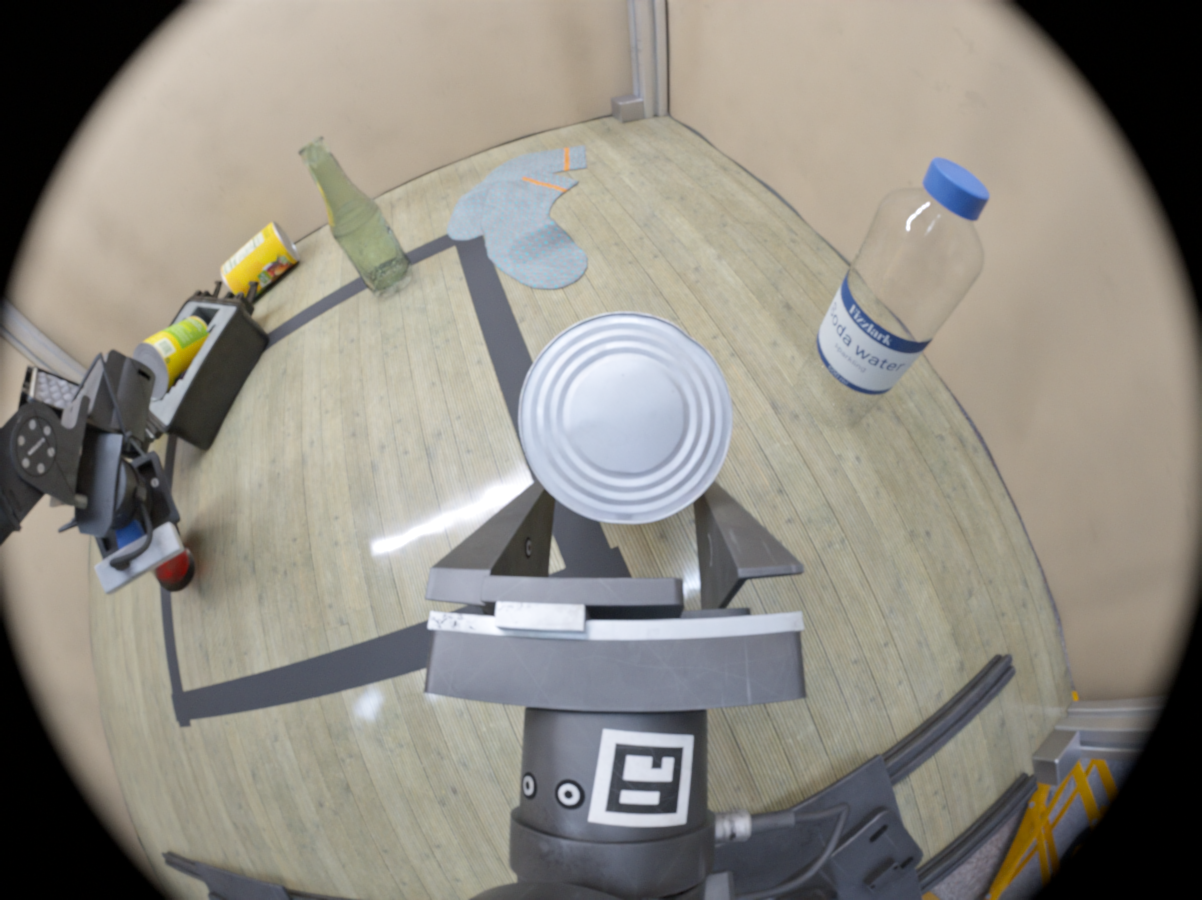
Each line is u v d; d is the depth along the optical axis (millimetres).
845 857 147
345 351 376
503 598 102
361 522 302
